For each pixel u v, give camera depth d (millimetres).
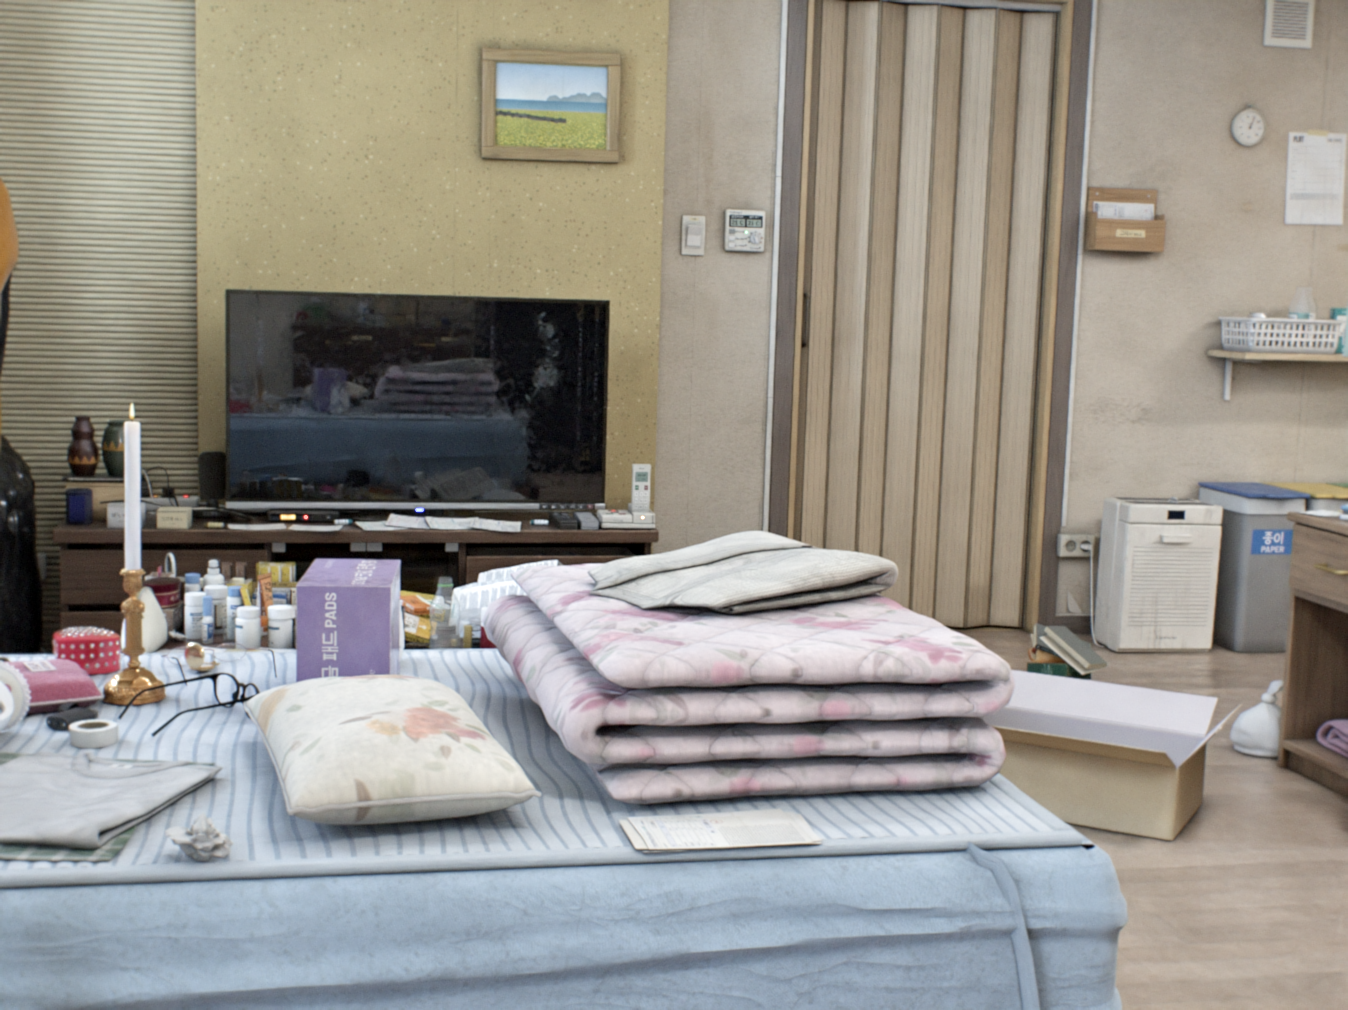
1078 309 5522
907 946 1738
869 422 5509
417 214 4923
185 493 4928
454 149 4921
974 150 5472
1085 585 5661
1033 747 3638
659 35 4997
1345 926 3072
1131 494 5652
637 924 1679
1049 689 3990
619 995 1683
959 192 5499
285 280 4873
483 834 1754
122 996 1568
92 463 4627
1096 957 1784
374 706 1862
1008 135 5500
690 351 5290
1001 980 1766
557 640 2104
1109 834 3558
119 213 4797
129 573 2221
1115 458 5623
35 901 1577
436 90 4889
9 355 4784
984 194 5481
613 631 1964
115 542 4457
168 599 3676
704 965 1698
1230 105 5545
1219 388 5666
